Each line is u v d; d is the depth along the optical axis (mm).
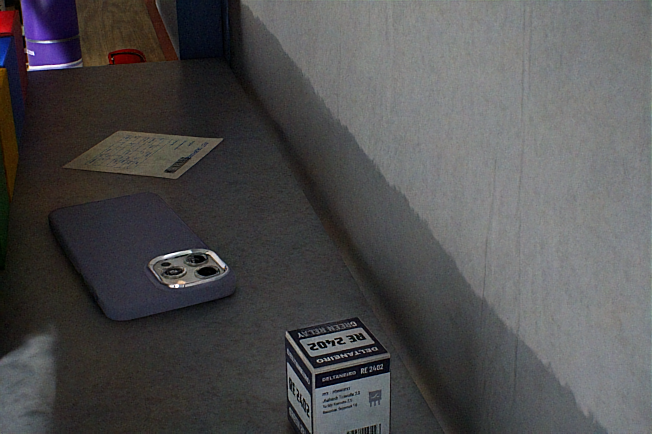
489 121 423
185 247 642
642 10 297
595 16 325
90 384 515
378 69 581
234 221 705
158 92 1006
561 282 370
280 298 598
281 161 816
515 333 419
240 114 935
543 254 383
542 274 386
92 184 775
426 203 519
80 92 1010
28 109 959
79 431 477
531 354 405
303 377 448
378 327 565
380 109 586
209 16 1115
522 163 394
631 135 310
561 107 356
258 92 1026
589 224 344
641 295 315
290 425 479
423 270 536
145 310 578
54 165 815
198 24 1116
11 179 757
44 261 650
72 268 640
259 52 993
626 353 328
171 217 687
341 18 654
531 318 401
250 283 617
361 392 447
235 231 689
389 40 553
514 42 389
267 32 936
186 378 519
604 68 323
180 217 688
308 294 603
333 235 746
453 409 510
